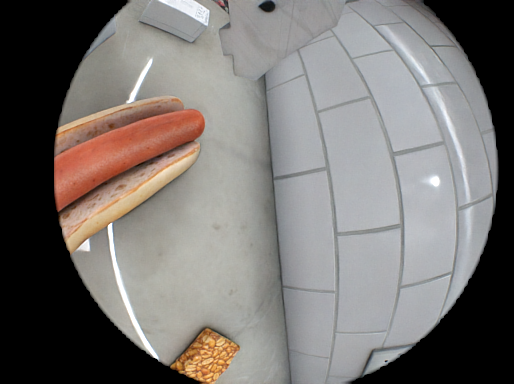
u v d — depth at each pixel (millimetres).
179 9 61
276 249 176
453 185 82
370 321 96
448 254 70
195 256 87
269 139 214
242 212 140
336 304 125
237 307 100
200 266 87
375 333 85
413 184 112
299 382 88
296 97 201
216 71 138
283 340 132
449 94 85
